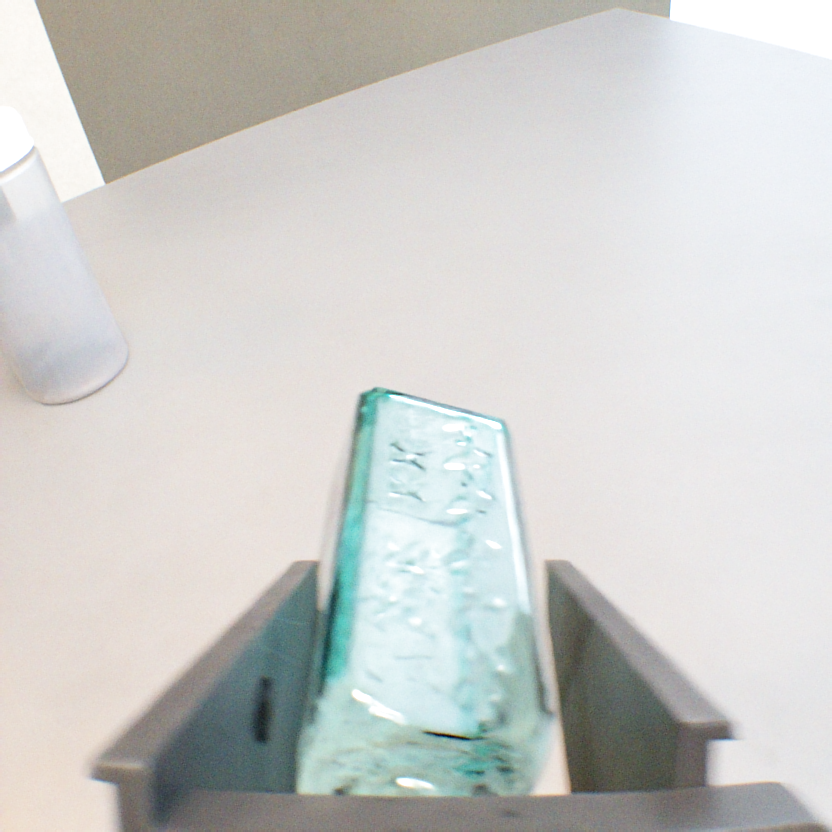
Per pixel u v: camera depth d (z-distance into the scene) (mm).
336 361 413
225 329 452
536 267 461
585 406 362
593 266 454
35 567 326
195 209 590
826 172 518
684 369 373
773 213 480
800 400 346
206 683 64
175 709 58
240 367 420
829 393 347
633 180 535
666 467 326
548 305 429
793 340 379
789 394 350
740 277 428
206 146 699
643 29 833
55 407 415
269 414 386
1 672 285
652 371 375
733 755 228
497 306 434
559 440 347
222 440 376
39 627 300
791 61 711
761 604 268
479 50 827
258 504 340
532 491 326
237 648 75
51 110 790
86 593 312
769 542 289
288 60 947
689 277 434
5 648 293
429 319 432
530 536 307
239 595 303
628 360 383
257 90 942
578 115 642
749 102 632
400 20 1020
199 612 298
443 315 434
